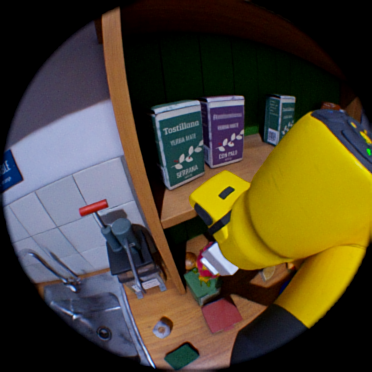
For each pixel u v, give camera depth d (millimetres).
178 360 274
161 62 335
